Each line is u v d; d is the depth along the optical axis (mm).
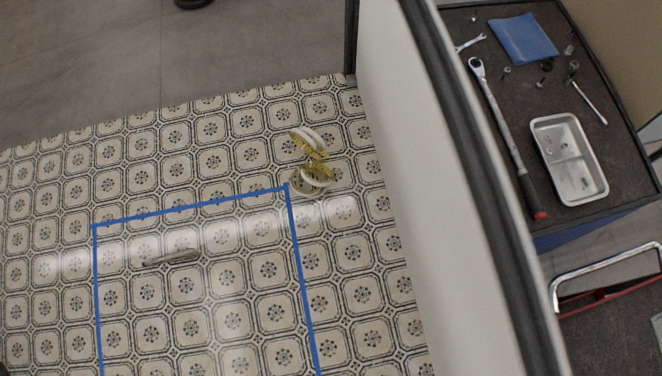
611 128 974
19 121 2034
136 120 1125
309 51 2187
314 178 1058
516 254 378
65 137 1105
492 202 395
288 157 1080
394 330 916
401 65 681
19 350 869
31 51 2237
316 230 1006
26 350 870
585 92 1015
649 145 1994
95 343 889
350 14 923
